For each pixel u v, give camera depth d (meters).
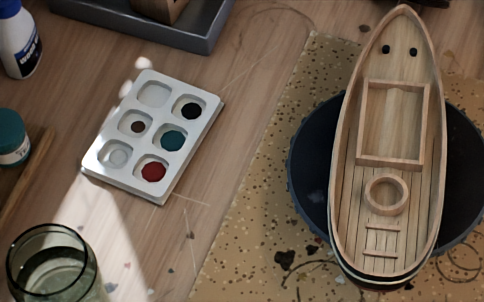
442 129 0.918
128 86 1.028
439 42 1.056
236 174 0.980
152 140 0.984
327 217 0.927
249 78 1.034
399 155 0.915
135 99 1.005
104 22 1.054
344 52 1.046
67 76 1.034
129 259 0.936
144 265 0.933
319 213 0.929
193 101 1.014
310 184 0.943
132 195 0.968
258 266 0.930
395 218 0.885
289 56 1.047
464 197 0.937
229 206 0.963
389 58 0.959
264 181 0.973
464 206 0.932
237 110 1.015
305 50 1.047
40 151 0.975
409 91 0.944
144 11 1.060
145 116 1.004
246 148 0.994
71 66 1.040
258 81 1.032
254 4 1.079
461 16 1.072
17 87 1.027
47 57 1.045
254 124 1.007
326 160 0.956
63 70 1.038
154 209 0.961
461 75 1.032
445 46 1.054
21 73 1.020
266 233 0.946
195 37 1.022
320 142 0.965
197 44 1.031
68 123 1.007
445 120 0.922
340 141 0.922
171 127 0.998
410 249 0.871
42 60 1.044
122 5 1.075
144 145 0.980
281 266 0.930
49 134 0.983
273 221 0.952
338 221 0.883
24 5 1.078
